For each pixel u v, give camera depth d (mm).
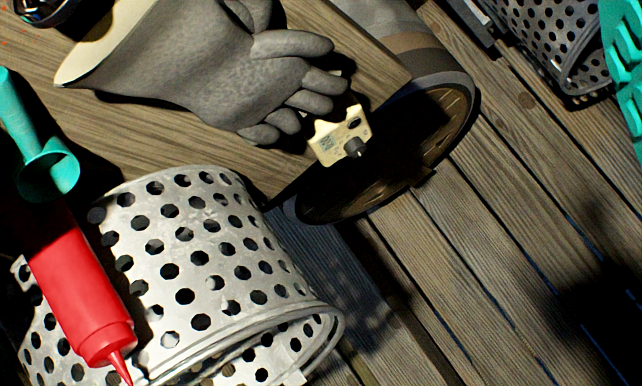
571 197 2298
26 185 758
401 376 2184
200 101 761
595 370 2213
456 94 1956
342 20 887
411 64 1841
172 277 1112
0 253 871
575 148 2311
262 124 855
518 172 2362
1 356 73
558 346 2258
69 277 746
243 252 874
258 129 850
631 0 54
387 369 2200
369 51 968
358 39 934
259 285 856
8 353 2948
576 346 2240
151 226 853
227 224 889
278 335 1067
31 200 747
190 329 807
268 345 2581
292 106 847
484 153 2406
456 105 1999
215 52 707
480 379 2326
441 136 2100
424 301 2417
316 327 1017
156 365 793
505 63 2438
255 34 748
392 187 2188
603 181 2271
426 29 1978
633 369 2177
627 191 2243
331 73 909
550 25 1557
